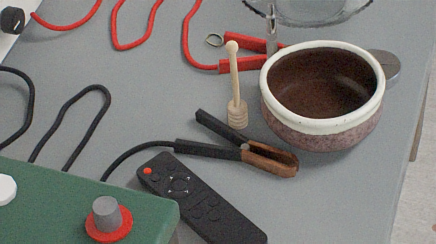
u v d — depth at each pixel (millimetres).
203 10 1092
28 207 656
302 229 873
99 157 950
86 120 986
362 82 964
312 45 953
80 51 1059
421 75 998
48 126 984
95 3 1105
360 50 938
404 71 1003
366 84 961
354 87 970
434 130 2007
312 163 926
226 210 873
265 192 906
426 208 1870
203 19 1081
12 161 686
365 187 902
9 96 1018
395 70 982
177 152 944
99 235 632
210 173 926
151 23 1074
